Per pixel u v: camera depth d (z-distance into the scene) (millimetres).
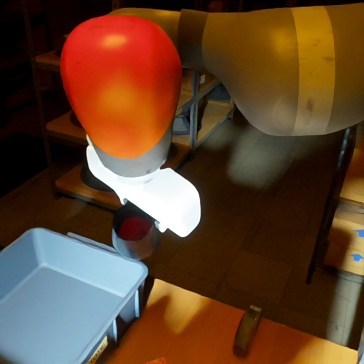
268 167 3036
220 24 438
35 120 3654
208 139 3417
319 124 401
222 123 3714
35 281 841
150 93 387
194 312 792
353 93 373
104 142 447
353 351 721
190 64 499
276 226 2422
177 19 465
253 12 408
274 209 2573
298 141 3439
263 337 745
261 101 394
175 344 727
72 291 822
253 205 2604
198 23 456
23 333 729
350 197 1759
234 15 431
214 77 3191
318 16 377
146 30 379
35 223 2374
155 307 799
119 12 455
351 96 374
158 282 858
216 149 3263
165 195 531
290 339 742
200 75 2917
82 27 377
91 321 760
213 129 3378
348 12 382
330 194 1742
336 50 363
